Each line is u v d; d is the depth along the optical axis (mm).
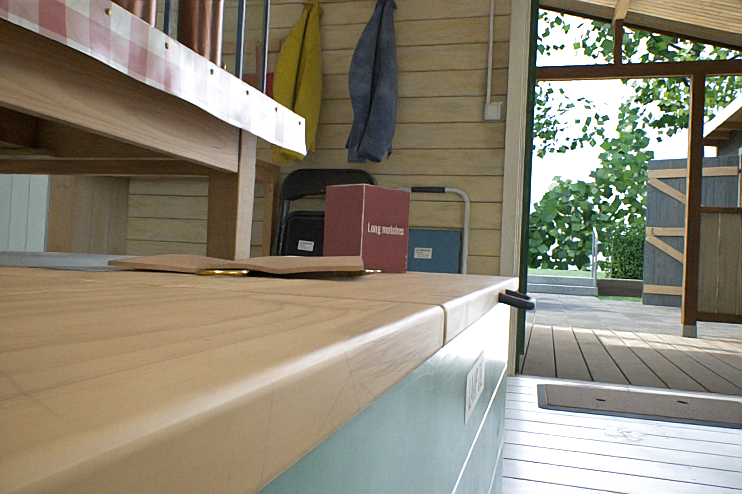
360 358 161
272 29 3010
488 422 715
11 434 66
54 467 62
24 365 104
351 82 2658
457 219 2736
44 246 2679
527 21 2694
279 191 2971
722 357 3598
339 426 148
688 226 4645
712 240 4630
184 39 1045
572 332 4577
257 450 104
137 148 1028
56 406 79
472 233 2717
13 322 157
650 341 4233
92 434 69
